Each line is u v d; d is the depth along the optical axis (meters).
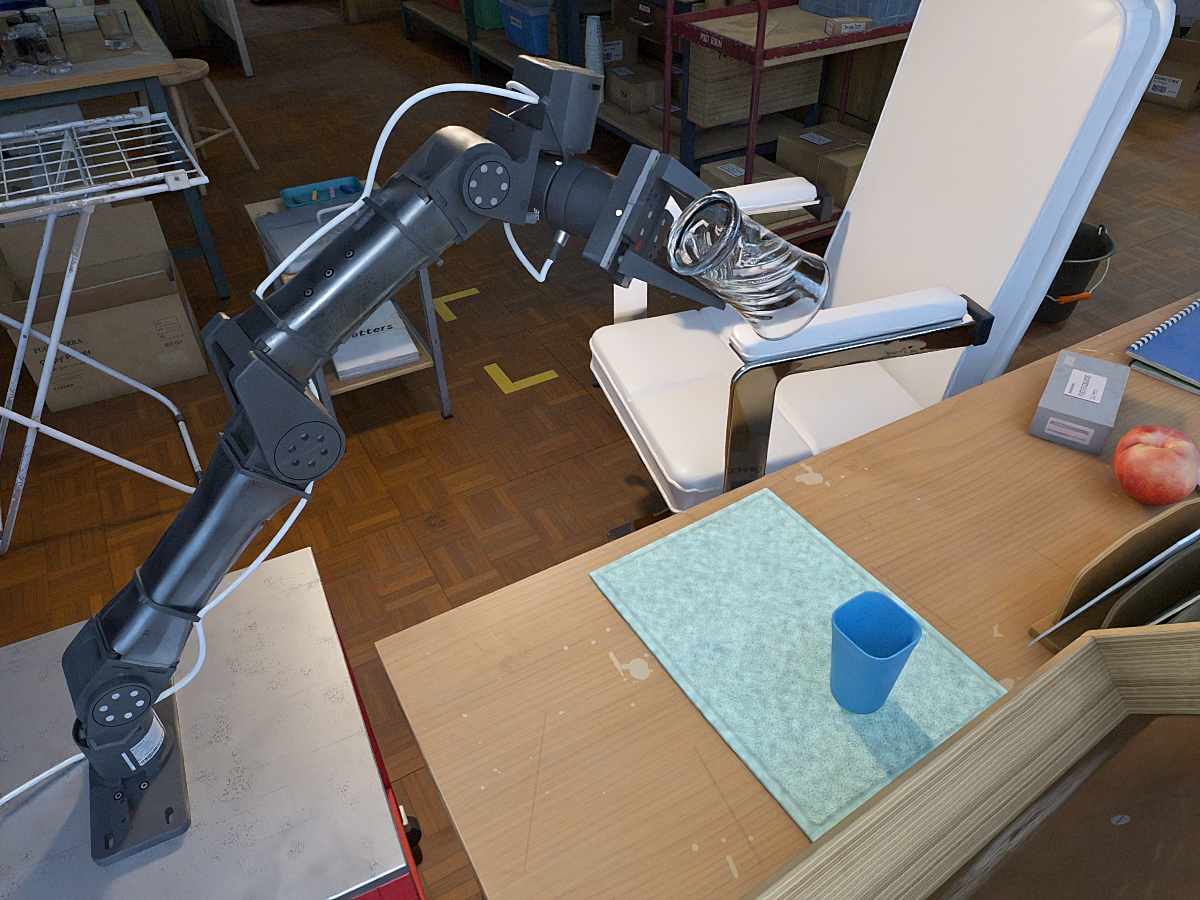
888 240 1.636
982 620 0.856
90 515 2.059
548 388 2.428
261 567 0.968
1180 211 3.239
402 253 0.656
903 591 0.888
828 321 1.285
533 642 0.847
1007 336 1.465
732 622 0.856
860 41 2.449
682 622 0.857
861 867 0.447
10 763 0.784
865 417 1.513
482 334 2.662
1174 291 2.775
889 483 1.018
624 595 0.886
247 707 0.825
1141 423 1.096
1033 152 1.327
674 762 0.744
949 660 0.815
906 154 1.590
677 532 0.956
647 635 0.846
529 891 0.662
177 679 0.852
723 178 2.819
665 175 0.668
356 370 2.160
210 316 2.784
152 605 0.682
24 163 2.748
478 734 0.769
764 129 3.397
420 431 2.287
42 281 2.459
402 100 4.484
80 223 1.647
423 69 4.917
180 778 0.758
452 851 1.410
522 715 0.783
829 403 1.539
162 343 2.413
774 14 2.720
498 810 0.713
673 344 1.701
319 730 0.804
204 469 2.184
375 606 1.820
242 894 0.689
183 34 5.351
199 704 0.829
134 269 2.549
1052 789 0.516
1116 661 0.570
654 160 0.673
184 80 3.364
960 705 0.777
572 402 2.374
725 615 0.863
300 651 0.876
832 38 2.393
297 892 0.690
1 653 0.882
